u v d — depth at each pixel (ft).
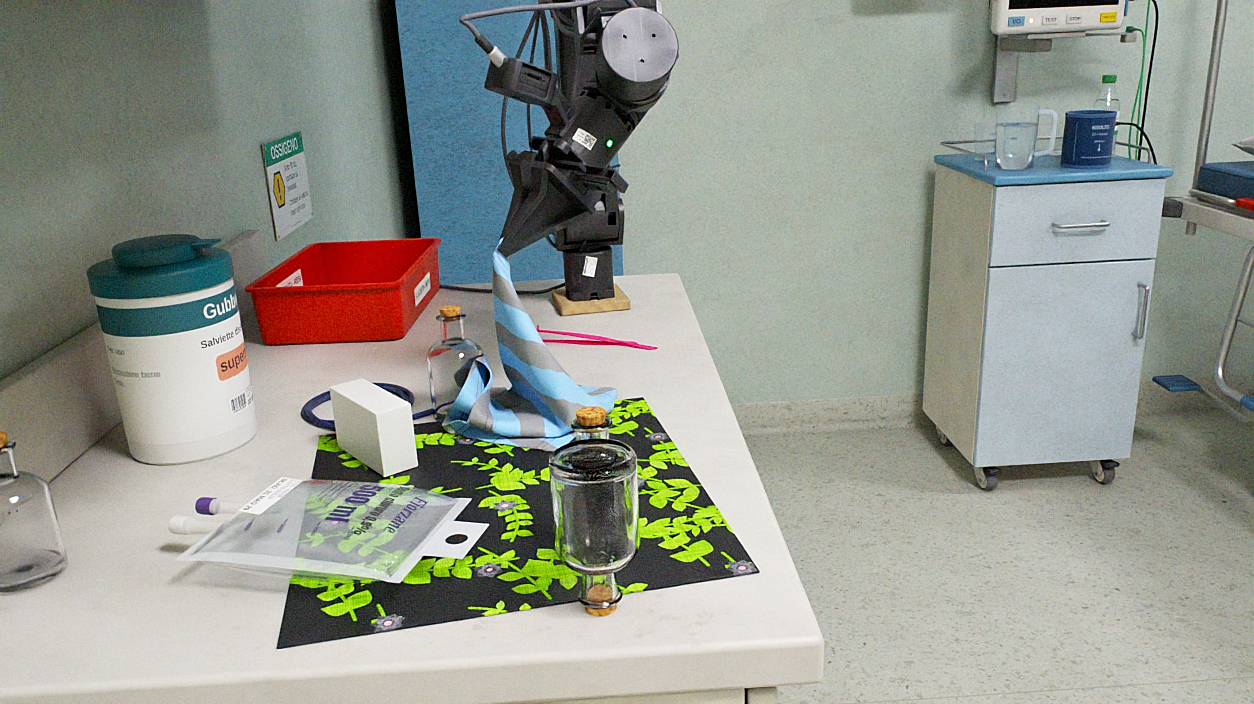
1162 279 9.806
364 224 6.638
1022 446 8.457
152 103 3.485
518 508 2.330
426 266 4.068
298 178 5.140
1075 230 7.875
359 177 6.568
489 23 7.160
